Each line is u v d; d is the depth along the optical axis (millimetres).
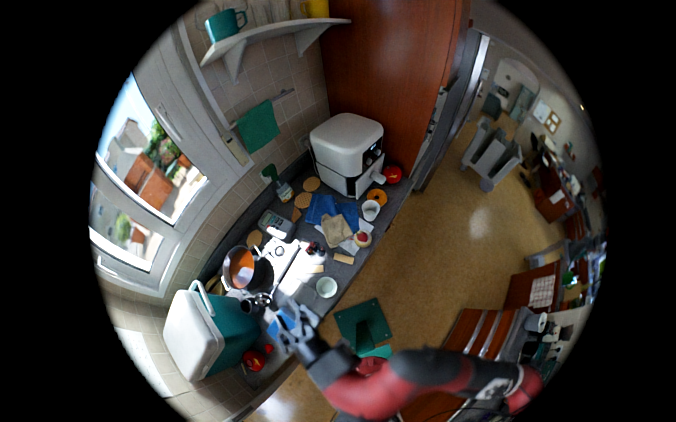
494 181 1510
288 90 472
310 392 842
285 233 667
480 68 408
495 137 1325
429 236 1542
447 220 1610
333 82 585
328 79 581
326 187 829
